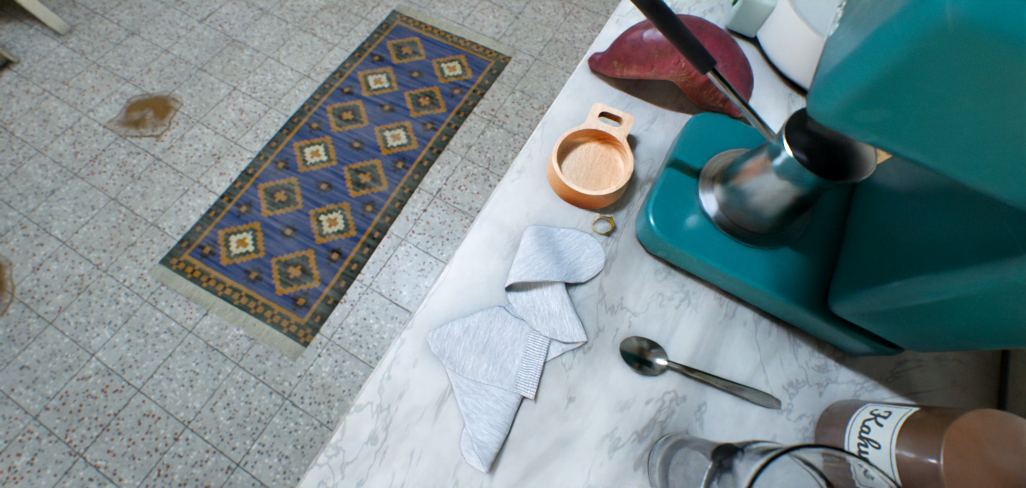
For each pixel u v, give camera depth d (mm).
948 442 208
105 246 1233
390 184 1341
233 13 1632
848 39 153
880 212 276
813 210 319
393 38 1599
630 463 281
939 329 234
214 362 1112
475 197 1336
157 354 1115
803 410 298
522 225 350
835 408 289
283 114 1446
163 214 1280
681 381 303
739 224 305
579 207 357
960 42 118
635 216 356
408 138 1415
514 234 346
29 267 1200
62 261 1210
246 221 1274
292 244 1248
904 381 308
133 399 1070
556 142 354
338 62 1547
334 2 1674
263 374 1104
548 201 360
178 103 1450
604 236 348
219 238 1249
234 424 1054
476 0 1704
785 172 253
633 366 301
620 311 323
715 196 314
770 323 323
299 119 1433
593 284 331
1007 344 215
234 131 1410
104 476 1001
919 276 220
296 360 1119
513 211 355
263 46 1568
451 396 294
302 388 1093
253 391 1086
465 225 1296
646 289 331
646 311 323
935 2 117
